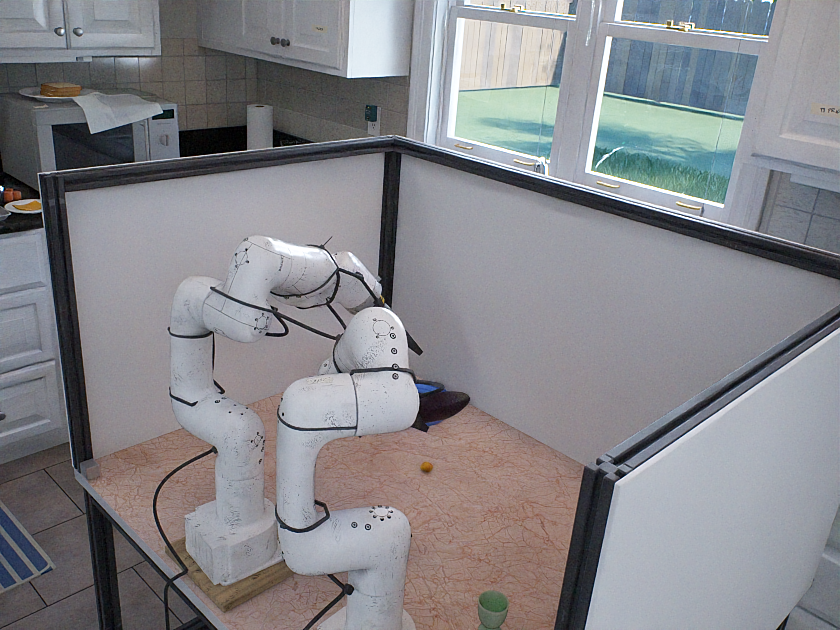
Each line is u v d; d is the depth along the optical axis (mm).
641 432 708
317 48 2834
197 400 1291
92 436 1598
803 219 2092
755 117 1824
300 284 1255
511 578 1390
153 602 2288
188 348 1269
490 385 1884
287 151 1670
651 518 705
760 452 889
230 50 3246
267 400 1892
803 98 1729
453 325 1925
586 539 677
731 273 1397
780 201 2123
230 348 1775
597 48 2473
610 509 642
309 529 987
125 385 1614
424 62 2901
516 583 1379
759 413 835
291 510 974
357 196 1896
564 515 1567
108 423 1615
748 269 1374
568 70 2548
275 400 1894
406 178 1921
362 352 991
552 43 2487
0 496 2674
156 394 1675
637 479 649
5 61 2640
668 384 1540
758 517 982
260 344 1834
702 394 785
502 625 1287
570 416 1733
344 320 2005
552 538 1499
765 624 1244
